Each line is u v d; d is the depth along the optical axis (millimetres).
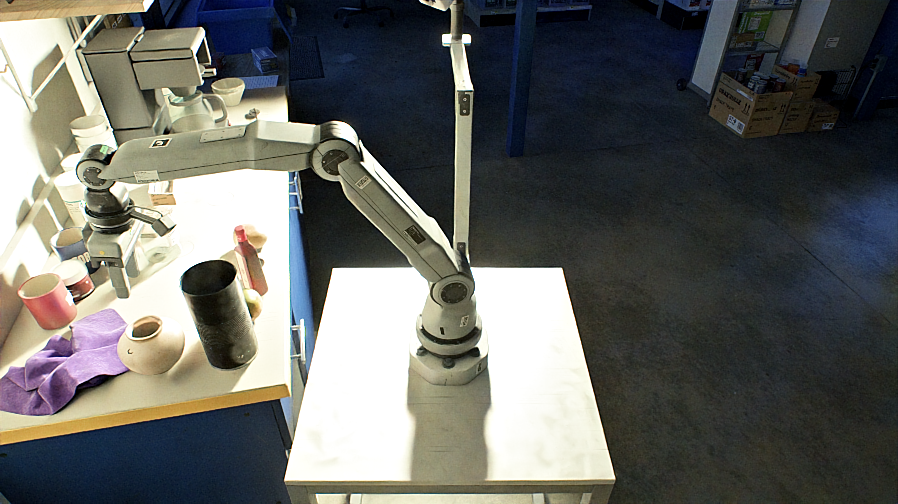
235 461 1195
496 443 1049
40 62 1510
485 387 1151
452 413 1101
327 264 2775
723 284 2664
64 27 1684
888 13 3812
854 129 3976
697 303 2561
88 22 1846
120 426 1057
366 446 1043
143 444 1101
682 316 2496
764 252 2857
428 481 991
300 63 4933
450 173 3465
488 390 1145
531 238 2945
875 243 2920
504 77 4700
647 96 4405
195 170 819
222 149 807
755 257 2825
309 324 2090
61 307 1168
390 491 1015
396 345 1240
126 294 927
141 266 1351
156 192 1568
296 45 5319
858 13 3780
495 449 1039
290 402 1259
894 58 3803
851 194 3295
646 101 4329
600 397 2152
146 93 1646
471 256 2827
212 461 1179
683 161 3593
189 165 812
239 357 1090
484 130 3926
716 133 3908
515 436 1061
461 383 1150
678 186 3355
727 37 3917
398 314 1316
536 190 3314
